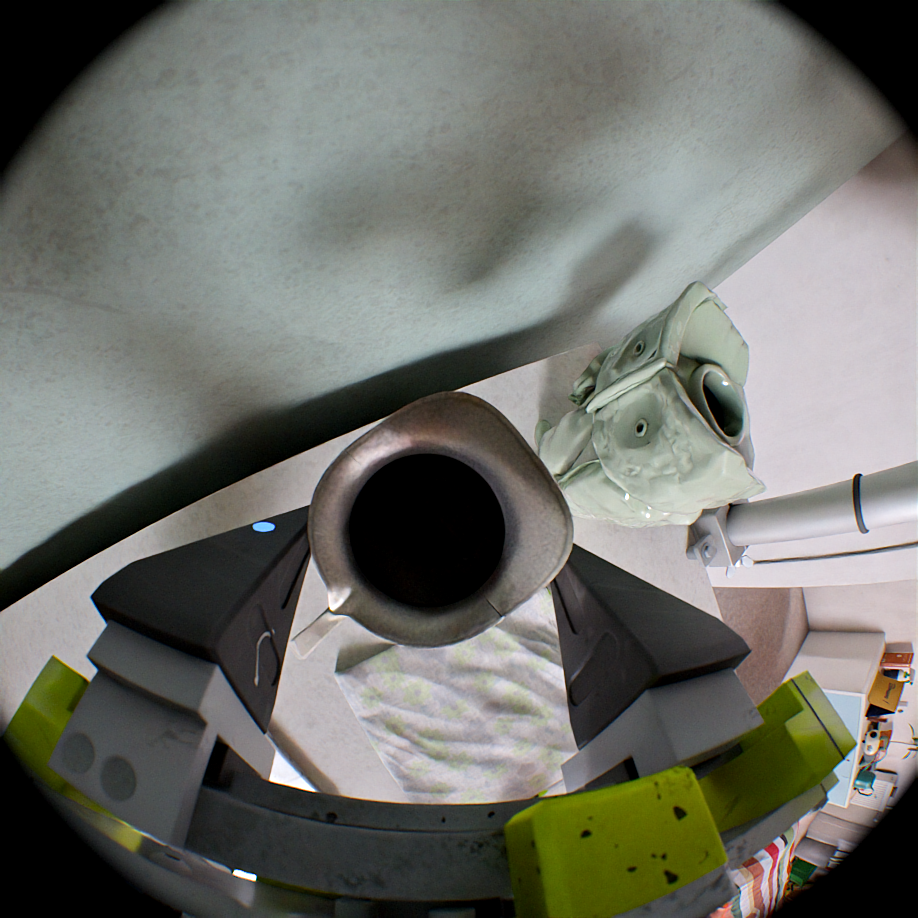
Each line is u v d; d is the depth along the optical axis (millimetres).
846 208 228
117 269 76
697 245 312
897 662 555
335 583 76
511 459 77
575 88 94
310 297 168
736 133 130
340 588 76
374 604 78
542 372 318
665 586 297
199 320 132
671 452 135
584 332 472
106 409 130
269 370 209
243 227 103
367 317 215
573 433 227
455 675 227
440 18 51
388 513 129
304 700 197
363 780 187
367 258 163
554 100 100
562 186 164
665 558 305
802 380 440
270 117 66
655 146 141
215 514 214
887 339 259
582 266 275
